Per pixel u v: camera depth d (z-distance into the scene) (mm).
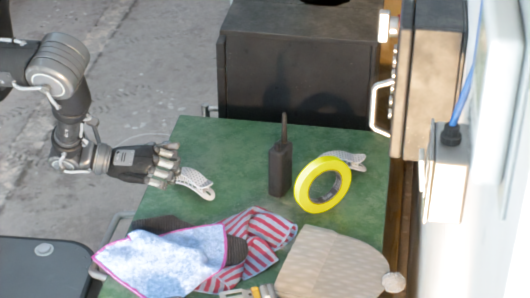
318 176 1992
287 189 1938
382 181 1977
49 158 1802
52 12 4015
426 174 943
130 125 3252
